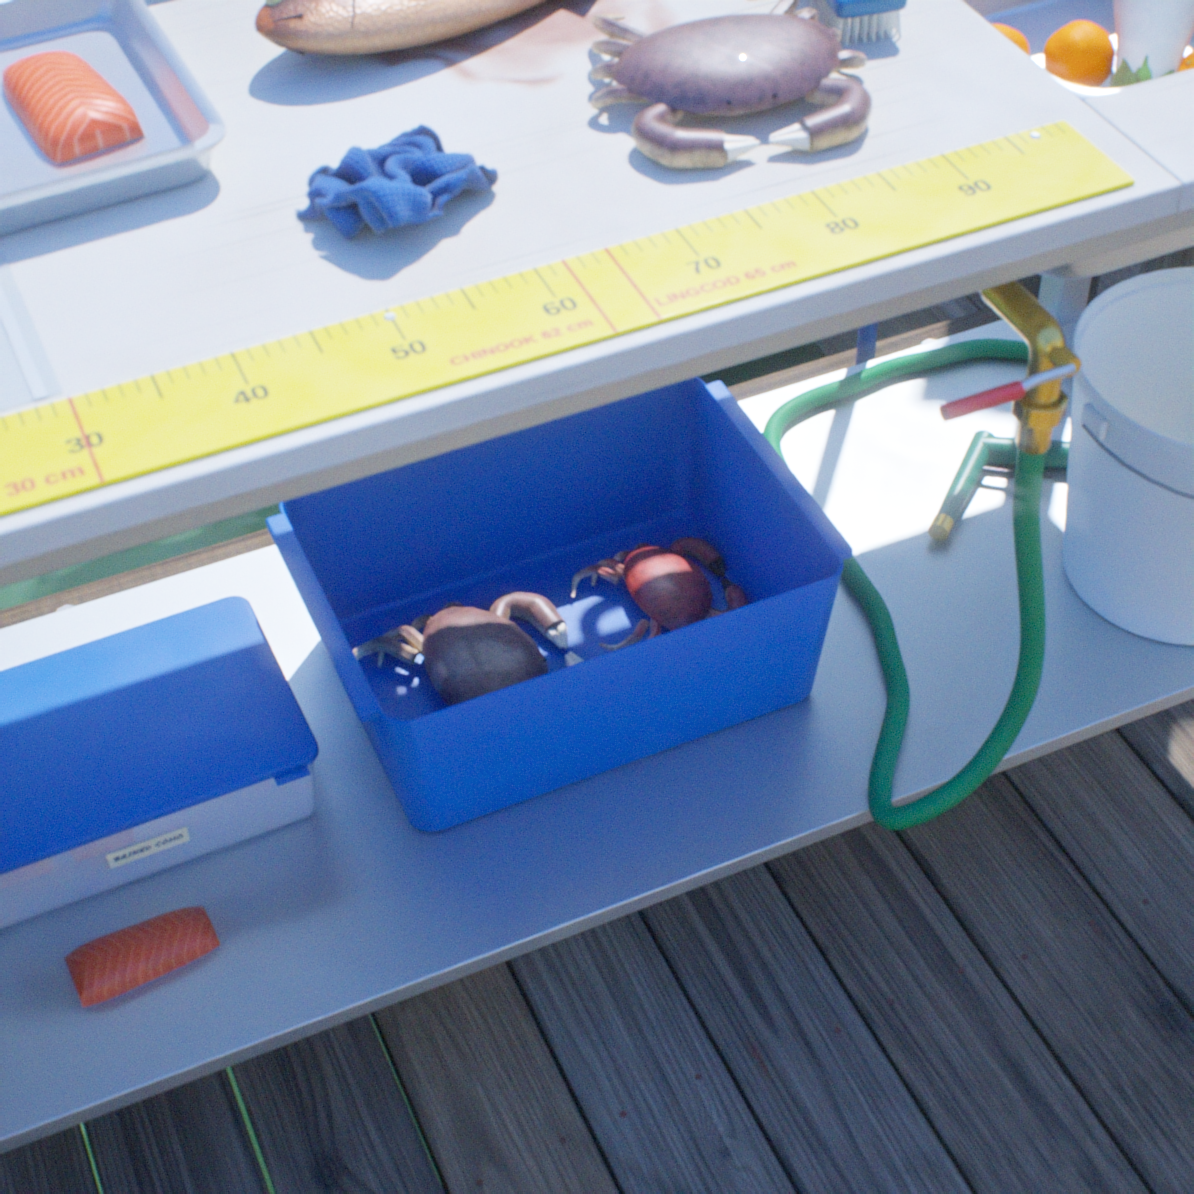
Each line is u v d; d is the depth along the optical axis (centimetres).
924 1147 178.9
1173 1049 185.5
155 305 122.6
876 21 144.0
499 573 193.1
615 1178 179.0
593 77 138.2
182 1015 158.1
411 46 141.9
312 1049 187.9
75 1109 152.3
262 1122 182.4
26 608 212.6
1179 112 135.5
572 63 142.4
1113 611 185.2
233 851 169.9
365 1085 185.0
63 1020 158.1
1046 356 135.3
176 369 117.2
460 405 115.7
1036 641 155.5
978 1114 181.1
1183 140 133.0
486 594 191.1
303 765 165.7
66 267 125.8
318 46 138.6
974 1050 186.0
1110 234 135.6
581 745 170.1
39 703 170.6
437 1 141.1
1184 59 160.9
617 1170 178.2
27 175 132.9
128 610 191.4
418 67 142.6
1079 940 194.5
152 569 216.5
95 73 139.1
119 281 124.5
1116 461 172.4
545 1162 178.8
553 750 168.8
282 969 161.0
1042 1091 182.7
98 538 116.1
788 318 122.3
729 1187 176.5
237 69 143.0
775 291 121.9
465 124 136.8
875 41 143.5
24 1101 152.9
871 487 201.4
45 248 127.4
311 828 171.5
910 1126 180.5
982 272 132.7
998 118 135.6
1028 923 196.1
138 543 117.6
